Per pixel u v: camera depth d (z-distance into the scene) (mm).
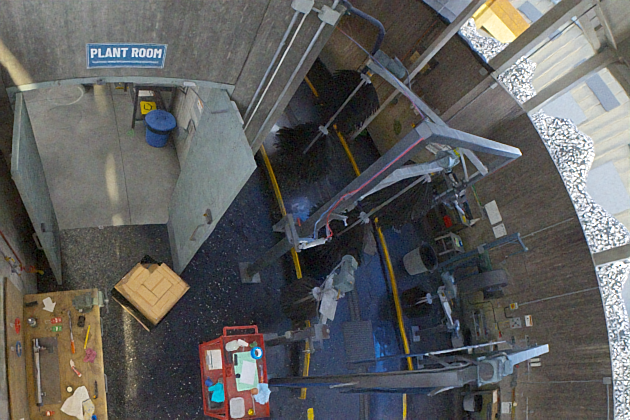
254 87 1455
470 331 2995
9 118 1791
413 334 3441
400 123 2814
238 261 3593
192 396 3483
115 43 1214
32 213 1976
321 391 3441
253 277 3560
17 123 1526
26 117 1703
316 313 2977
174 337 3539
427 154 2844
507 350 1537
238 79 1415
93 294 2680
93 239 3651
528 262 1505
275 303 3543
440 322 3447
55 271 3155
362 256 3177
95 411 2604
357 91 1801
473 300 3076
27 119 1738
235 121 1502
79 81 1517
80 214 3682
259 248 3602
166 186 3692
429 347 3424
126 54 1300
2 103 1633
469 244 2890
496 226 2046
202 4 868
